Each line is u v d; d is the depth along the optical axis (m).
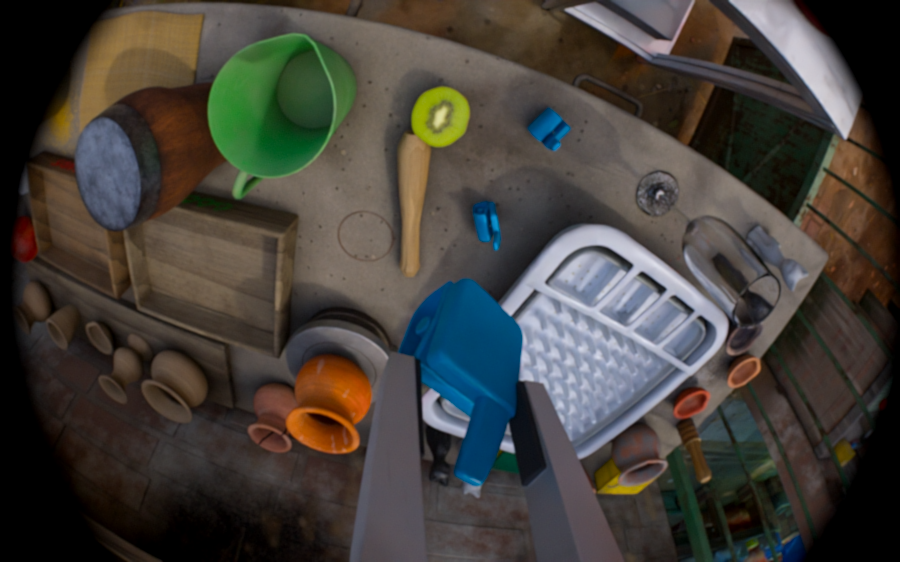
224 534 0.472
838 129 0.336
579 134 0.395
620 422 0.562
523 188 0.431
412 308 0.523
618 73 1.078
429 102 0.349
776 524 2.442
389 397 0.095
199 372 0.549
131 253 0.423
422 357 0.114
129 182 0.233
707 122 1.053
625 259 0.418
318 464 0.666
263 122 0.342
